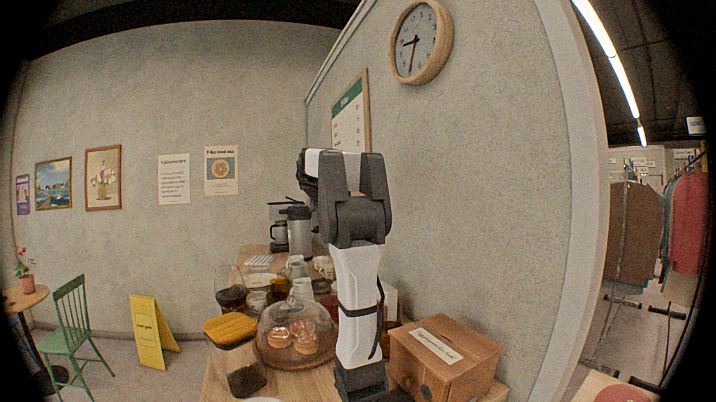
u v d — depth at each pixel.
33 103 0.901
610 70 2.280
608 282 1.089
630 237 0.923
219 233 1.867
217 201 1.851
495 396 0.344
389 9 0.709
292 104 2.037
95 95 1.291
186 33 1.590
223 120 1.824
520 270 0.378
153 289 1.637
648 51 1.289
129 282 1.542
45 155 1.079
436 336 0.426
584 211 0.260
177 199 1.714
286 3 1.916
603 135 0.253
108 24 1.200
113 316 1.451
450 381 0.299
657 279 1.587
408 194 0.727
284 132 2.029
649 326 0.979
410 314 0.734
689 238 0.497
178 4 1.496
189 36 1.607
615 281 0.953
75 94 1.178
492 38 0.374
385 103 0.814
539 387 0.292
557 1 0.217
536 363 0.315
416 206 0.692
